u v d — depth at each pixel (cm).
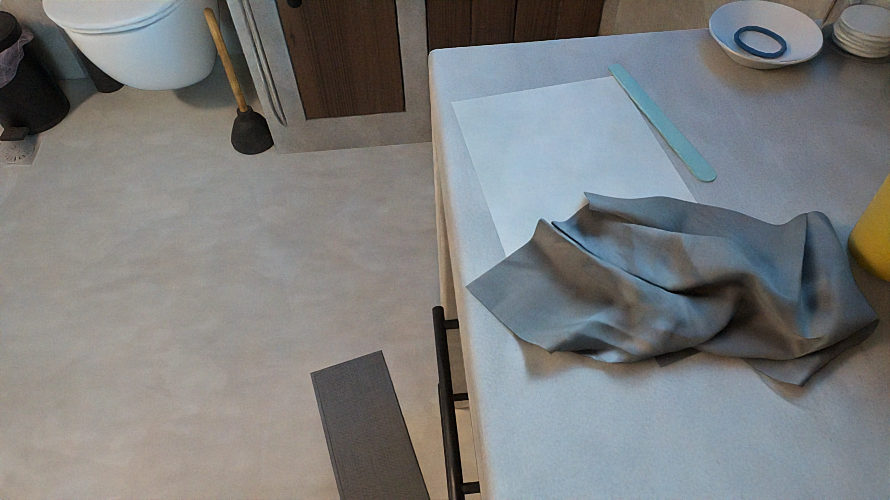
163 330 142.3
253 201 166.4
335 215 162.7
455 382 118.0
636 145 53.8
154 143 181.6
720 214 48.6
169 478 121.5
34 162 177.8
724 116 55.9
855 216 48.3
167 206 166.1
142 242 158.6
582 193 50.5
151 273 152.4
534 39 153.8
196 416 129.3
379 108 167.6
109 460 124.0
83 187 171.2
